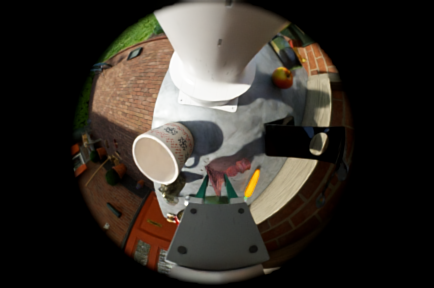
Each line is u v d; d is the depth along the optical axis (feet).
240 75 0.248
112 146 3.163
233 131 0.594
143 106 2.757
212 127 0.575
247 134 0.609
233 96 0.290
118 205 1.543
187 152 0.438
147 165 0.369
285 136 0.448
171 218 0.972
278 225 0.474
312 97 0.384
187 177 0.716
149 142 0.424
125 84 2.024
